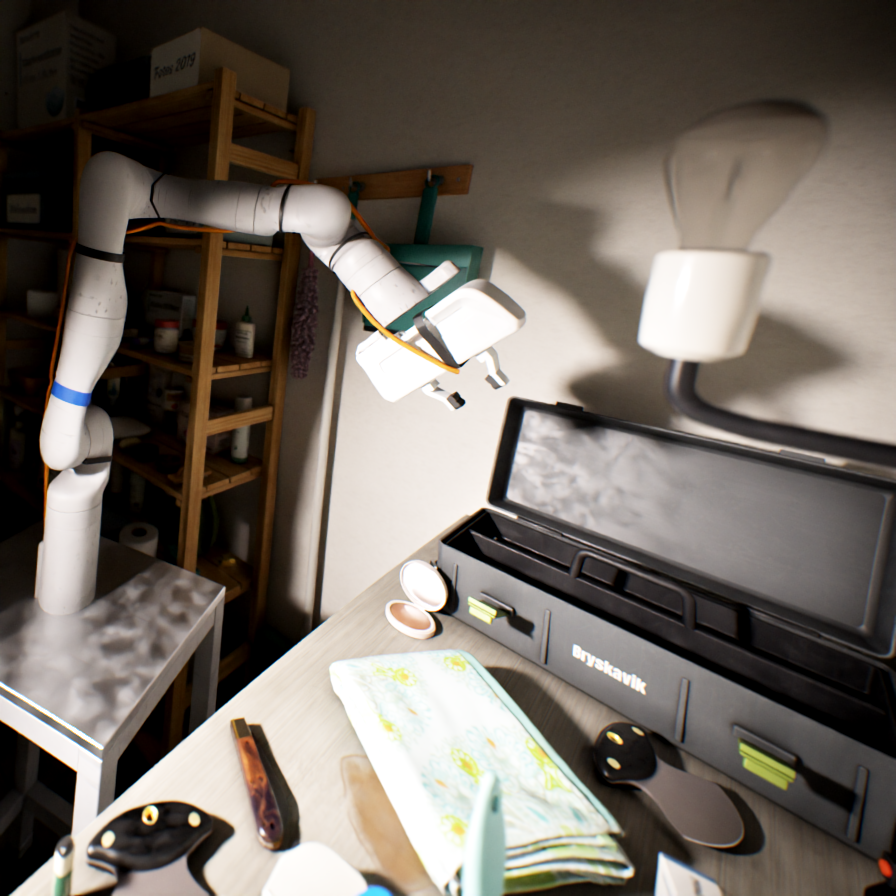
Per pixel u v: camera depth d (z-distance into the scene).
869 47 0.789
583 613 0.691
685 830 0.547
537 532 0.891
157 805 0.492
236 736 0.567
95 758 0.667
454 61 1.141
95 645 0.809
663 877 0.450
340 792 0.540
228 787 0.533
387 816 0.525
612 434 0.905
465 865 0.345
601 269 0.976
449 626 0.788
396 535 1.270
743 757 0.611
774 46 0.843
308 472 1.445
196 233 1.238
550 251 1.026
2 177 2.001
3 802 1.180
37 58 1.863
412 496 1.236
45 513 0.901
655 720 0.657
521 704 0.672
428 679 0.627
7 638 0.816
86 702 0.717
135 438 1.560
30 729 0.719
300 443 1.460
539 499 0.951
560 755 0.614
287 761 0.563
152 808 0.489
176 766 0.547
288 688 0.647
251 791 0.517
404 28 1.216
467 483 1.148
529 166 1.047
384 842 0.504
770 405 0.852
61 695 0.726
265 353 1.539
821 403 0.821
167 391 1.690
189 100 1.242
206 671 0.956
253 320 1.568
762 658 0.667
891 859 0.490
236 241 1.298
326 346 1.383
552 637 0.718
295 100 1.431
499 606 0.751
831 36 0.809
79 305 0.771
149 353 1.398
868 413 0.795
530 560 0.815
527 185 1.050
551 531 0.886
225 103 1.134
